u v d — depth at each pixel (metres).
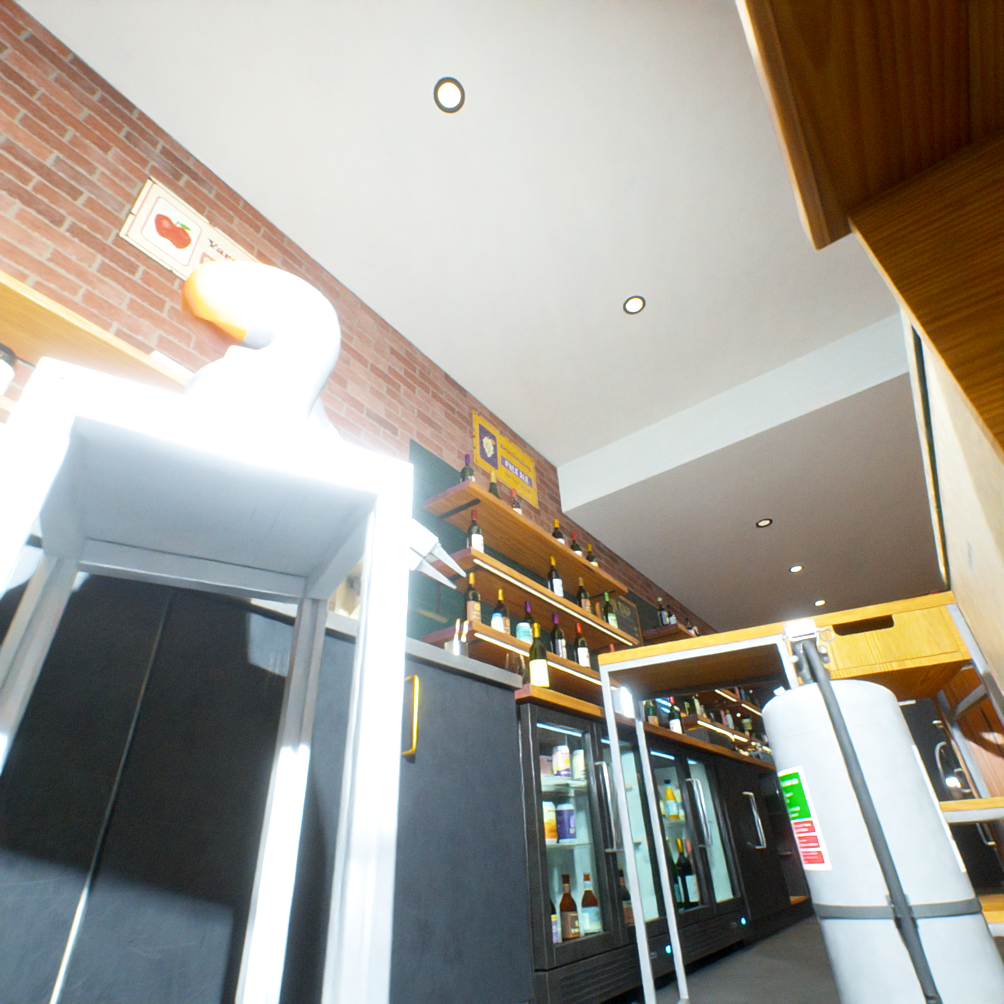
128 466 0.670
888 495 4.274
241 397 0.703
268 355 0.756
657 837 1.993
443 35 2.102
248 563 0.889
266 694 1.080
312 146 2.394
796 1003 1.726
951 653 1.522
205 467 0.680
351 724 0.559
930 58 0.411
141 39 2.064
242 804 0.973
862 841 0.739
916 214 0.466
